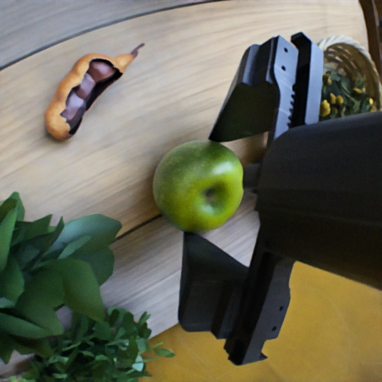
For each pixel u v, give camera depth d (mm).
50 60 135
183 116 195
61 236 135
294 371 192
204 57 185
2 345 100
